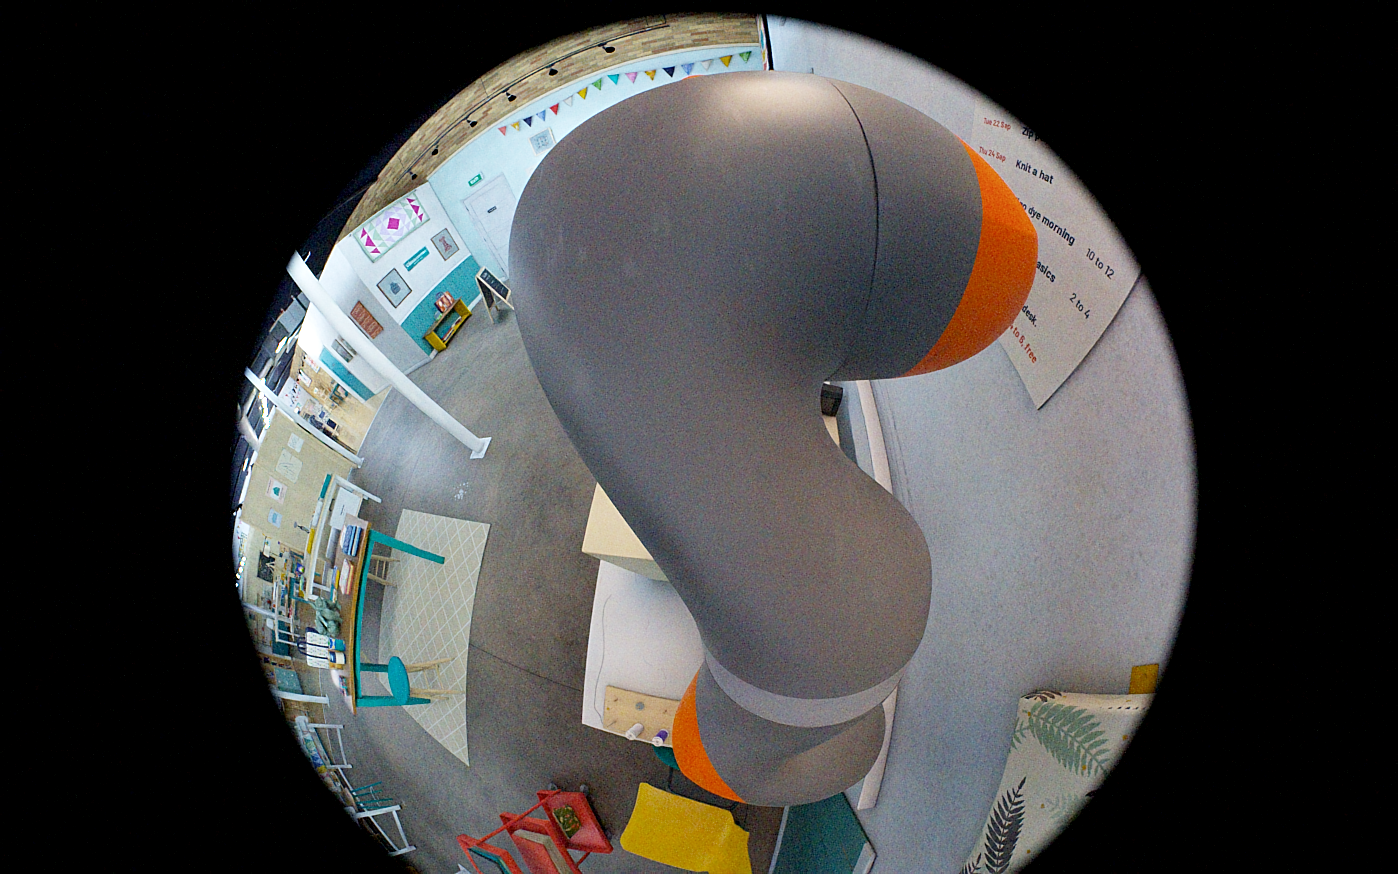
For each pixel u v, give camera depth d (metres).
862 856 0.221
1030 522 0.185
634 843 0.568
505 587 1.521
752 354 0.062
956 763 0.184
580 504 1.673
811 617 0.085
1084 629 0.091
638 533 0.095
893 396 0.534
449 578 1.586
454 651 1.367
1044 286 0.108
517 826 0.581
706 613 0.100
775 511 0.077
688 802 0.653
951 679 0.267
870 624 0.089
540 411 2.051
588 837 0.784
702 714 0.177
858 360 0.080
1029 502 0.188
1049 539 0.156
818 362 0.072
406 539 1.796
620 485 0.081
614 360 0.061
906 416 0.482
